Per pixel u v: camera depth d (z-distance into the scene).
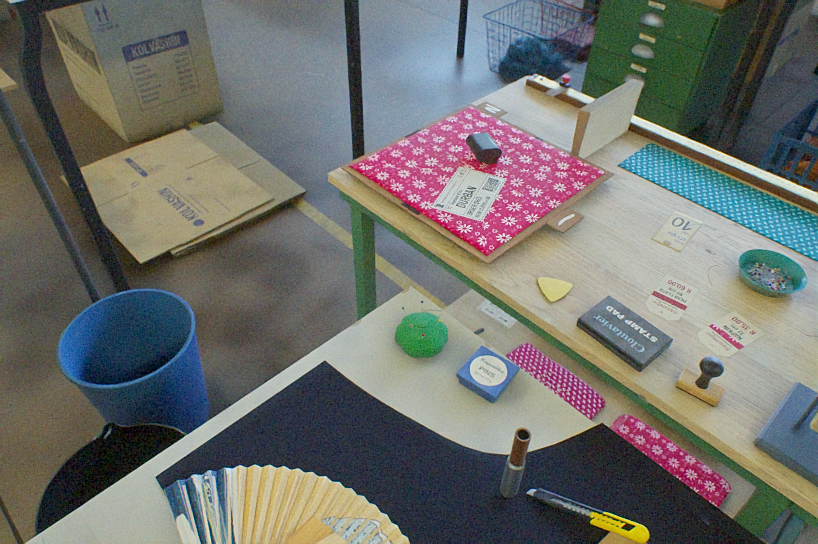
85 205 1.677
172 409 1.451
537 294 0.883
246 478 0.692
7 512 1.442
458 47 3.277
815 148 2.213
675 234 0.988
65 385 1.707
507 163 1.092
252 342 1.833
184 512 0.652
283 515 0.660
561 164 1.092
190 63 2.606
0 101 1.267
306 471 0.717
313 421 0.767
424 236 0.973
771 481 0.688
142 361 1.641
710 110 2.721
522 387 0.812
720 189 1.081
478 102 1.298
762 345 0.821
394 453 0.737
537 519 0.681
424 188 1.031
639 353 0.785
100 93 2.569
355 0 1.969
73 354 1.429
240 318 1.902
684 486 0.713
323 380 0.813
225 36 3.450
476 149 1.071
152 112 2.603
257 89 2.998
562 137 1.201
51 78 3.039
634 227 1.000
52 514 1.255
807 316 0.862
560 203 1.008
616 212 1.028
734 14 2.323
